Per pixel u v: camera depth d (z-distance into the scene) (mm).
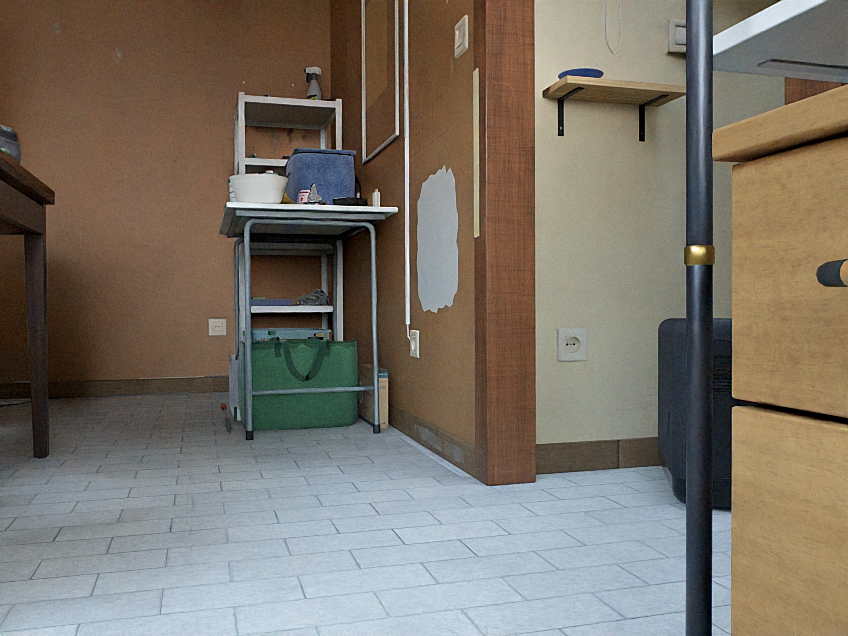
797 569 381
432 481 1840
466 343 1950
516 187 1795
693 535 624
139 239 3661
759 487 407
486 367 1782
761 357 405
